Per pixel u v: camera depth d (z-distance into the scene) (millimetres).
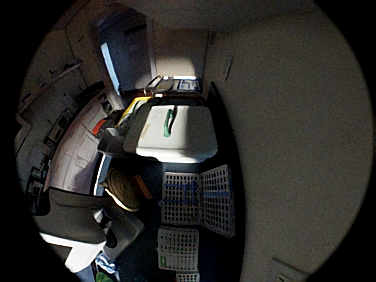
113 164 299
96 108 854
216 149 255
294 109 64
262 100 131
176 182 305
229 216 151
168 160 327
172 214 232
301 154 54
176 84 851
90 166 746
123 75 1753
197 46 690
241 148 213
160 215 223
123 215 158
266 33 54
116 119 1539
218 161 335
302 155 52
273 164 102
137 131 269
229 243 112
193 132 286
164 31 490
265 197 99
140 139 253
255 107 156
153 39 553
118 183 162
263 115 133
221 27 163
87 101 668
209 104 553
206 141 270
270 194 91
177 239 163
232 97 266
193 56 806
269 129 118
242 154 205
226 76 290
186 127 295
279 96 88
